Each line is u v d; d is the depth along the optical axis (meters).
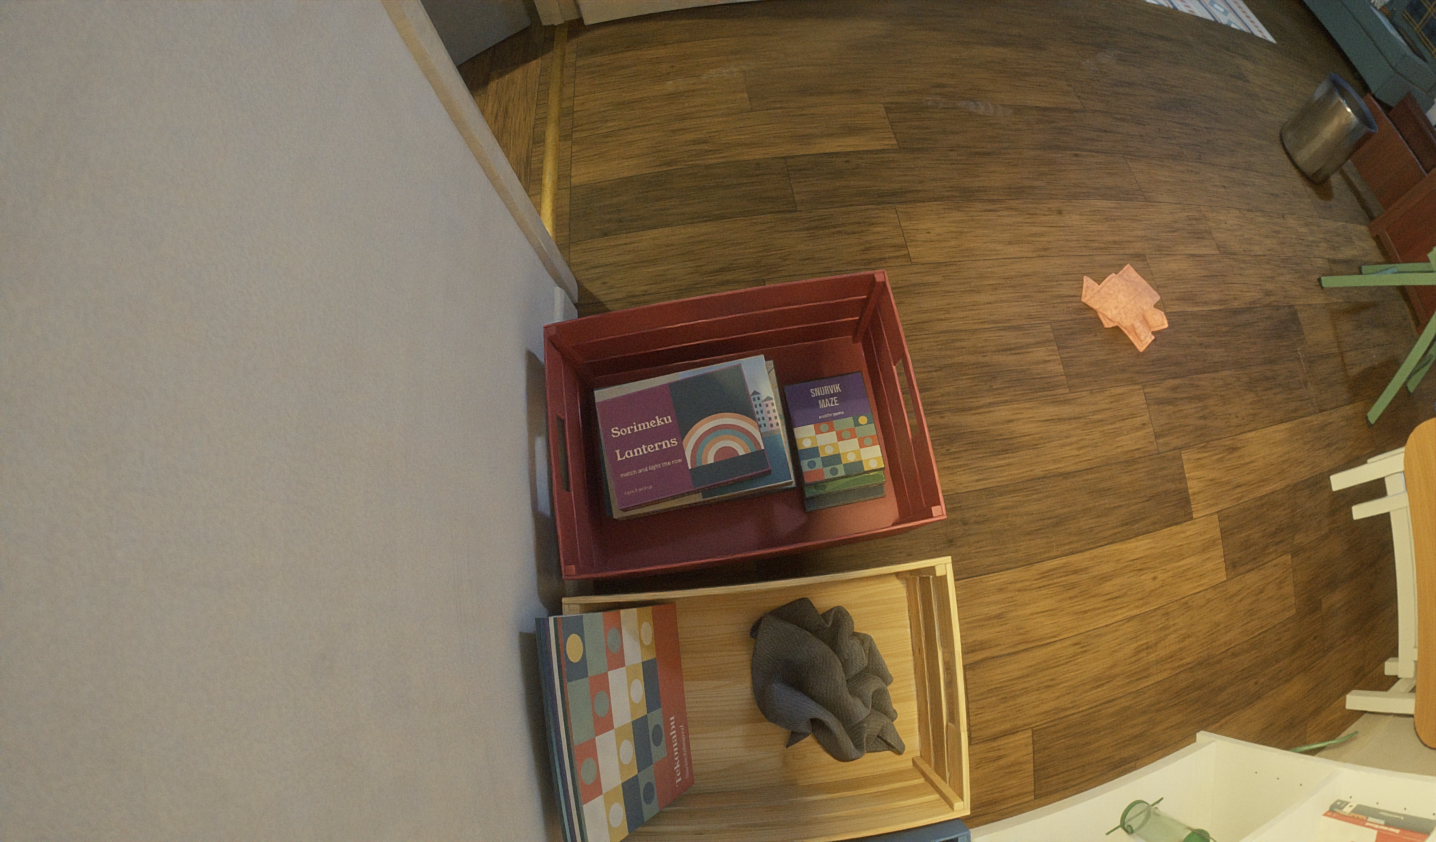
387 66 0.448
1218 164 1.158
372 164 0.438
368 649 0.369
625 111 1.260
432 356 0.550
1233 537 0.902
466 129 0.631
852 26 1.314
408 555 0.457
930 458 0.735
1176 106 1.219
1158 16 1.352
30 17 0.069
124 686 0.148
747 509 0.962
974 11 1.330
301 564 0.315
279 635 0.277
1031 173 1.156
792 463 0.928
